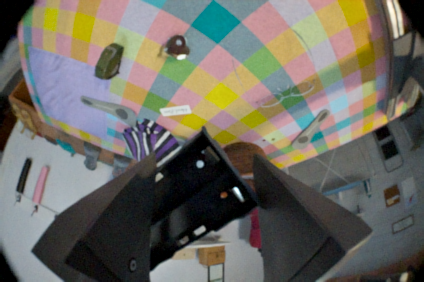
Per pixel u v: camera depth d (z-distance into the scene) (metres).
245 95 0.301
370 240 0.968
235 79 0.265
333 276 1.157
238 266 1.278
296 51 0.190
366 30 0.089
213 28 0.172
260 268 1.471
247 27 0.167
